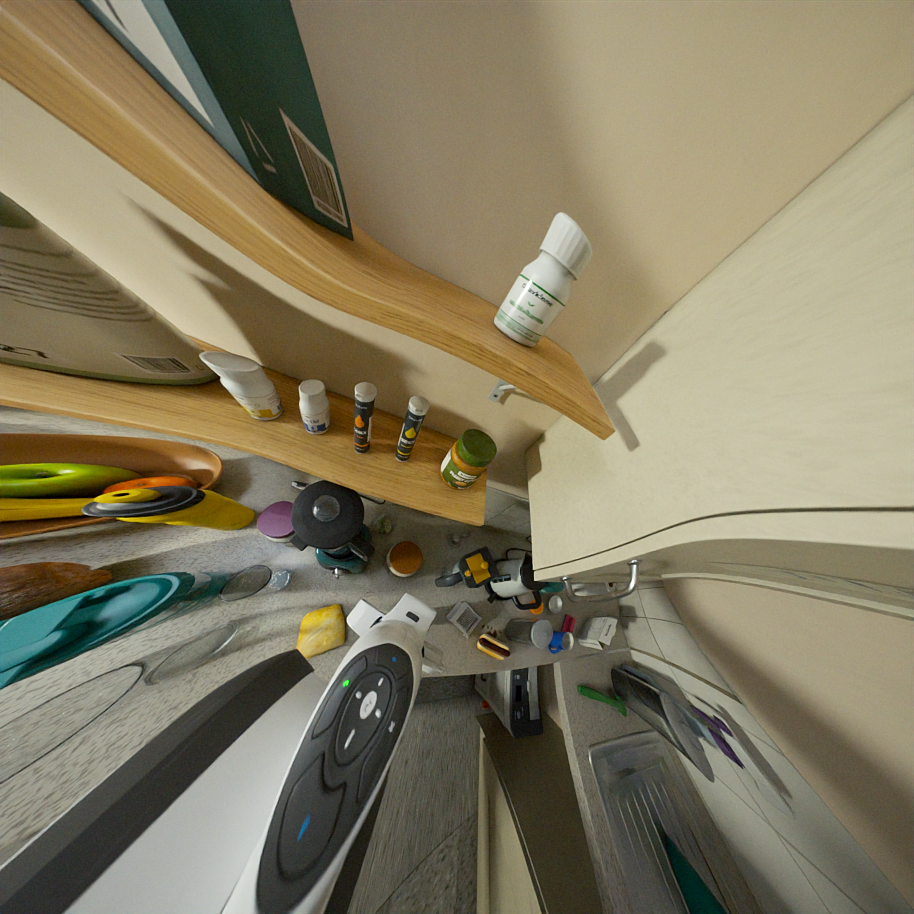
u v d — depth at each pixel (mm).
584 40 152
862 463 118
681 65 158
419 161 173
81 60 90
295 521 300
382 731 123
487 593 771
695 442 169
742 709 689
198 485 499
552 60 153
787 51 162
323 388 284
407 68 158
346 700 124
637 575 206
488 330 168
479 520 410
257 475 580
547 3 148
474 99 159
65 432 503
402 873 857
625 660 860
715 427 158
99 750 360
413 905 856
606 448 288
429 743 967
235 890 111
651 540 184
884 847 608
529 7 148
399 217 193
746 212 193
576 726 625
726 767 709
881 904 613
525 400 404
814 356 141
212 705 144
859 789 616
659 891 584
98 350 236
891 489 113
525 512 794
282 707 150
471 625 663
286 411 324
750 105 168
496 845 819
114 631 314
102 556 425
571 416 185
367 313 120
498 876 799
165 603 332
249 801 131
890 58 171
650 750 716
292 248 99
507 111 160
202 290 270
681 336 209
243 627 422
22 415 504
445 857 906
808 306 153
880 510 116
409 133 168
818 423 128
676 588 839
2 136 229
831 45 165
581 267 130
